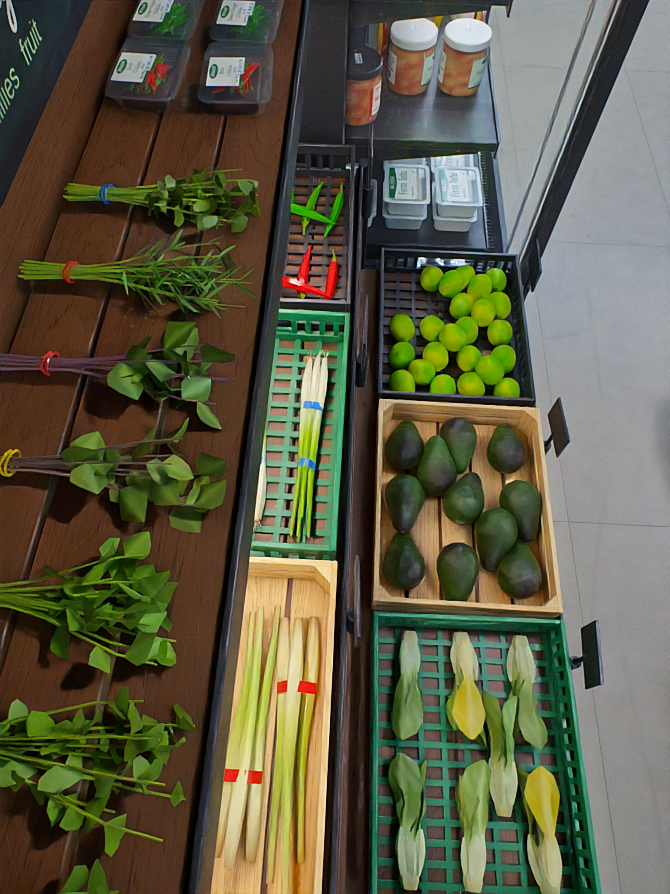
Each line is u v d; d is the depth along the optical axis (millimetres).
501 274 1248
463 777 834
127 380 480
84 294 561
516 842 828
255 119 684
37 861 356
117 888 351
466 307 1212
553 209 1228
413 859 792
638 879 1439
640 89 2912
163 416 511
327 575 698
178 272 533
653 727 1595
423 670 932
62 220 606
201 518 458
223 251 540
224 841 626
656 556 1815
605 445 1992
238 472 477
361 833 831
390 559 951
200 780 378
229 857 586
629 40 945
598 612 1735
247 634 724
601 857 1459
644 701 1625
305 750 656
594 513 1878
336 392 888
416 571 938
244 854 621
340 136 1110
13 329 549
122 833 351
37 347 532
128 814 368
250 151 658
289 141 653
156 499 440
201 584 435
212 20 778
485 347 1217
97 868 332
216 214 612
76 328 542
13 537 450
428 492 1038
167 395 492
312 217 1031
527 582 929
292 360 921
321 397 853
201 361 505
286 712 651
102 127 675
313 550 714
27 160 559
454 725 868
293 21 779
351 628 749
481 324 1200
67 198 596
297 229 1044
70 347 532
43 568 405
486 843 823
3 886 350
